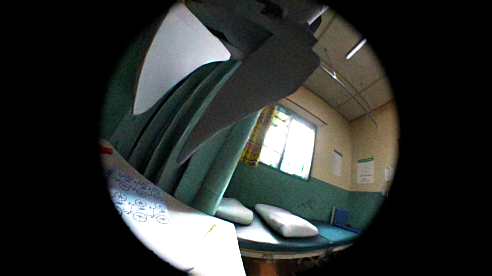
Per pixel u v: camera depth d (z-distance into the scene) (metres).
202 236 0.112
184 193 0.219
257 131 1.076
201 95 0.376
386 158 0.838
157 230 0.064
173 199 0.176
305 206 1.053
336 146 1.491
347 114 1.762
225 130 0.317
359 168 1.277
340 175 1.328
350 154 1.551
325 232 0.553
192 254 0.069
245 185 1.000
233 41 0.059
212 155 0.284
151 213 0.082
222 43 0.083
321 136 1.457
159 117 0.257
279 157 1.248
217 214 0.423
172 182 0.230
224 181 0.239
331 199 1.159
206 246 0.094
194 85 0.369
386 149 0.877
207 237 0.115
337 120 1.728
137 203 0.081
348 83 1.240
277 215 0.569
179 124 0.318
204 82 0.333
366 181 1.046
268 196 1.010
